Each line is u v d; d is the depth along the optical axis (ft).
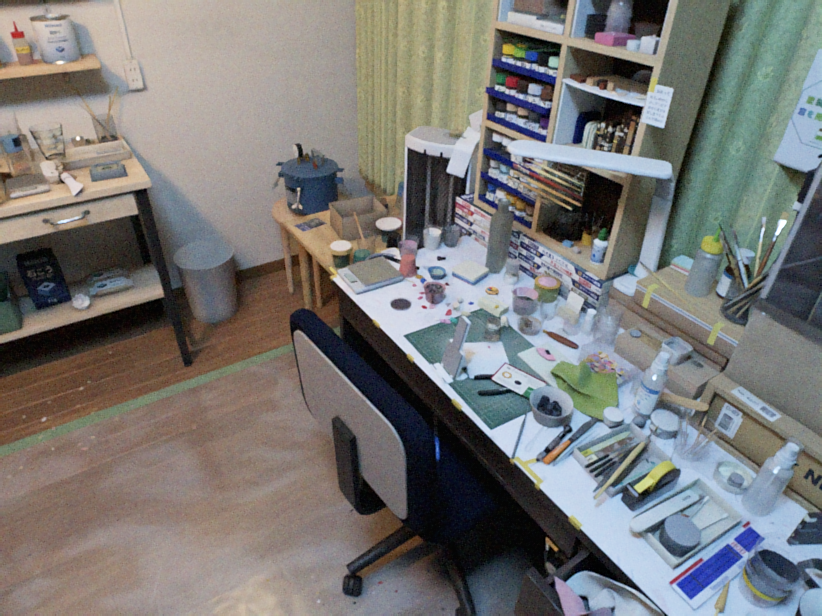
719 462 2.862
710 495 2.730
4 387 6.375
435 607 4.506
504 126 4.223
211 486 5.389
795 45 3.269
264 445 5.837
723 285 3.432
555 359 3.535
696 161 3.940
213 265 7.752
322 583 4.638
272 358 6.981
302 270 6.491
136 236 7.022
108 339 7.172
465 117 6.026
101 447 5.721
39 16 5.353
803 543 2.524
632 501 2.641
